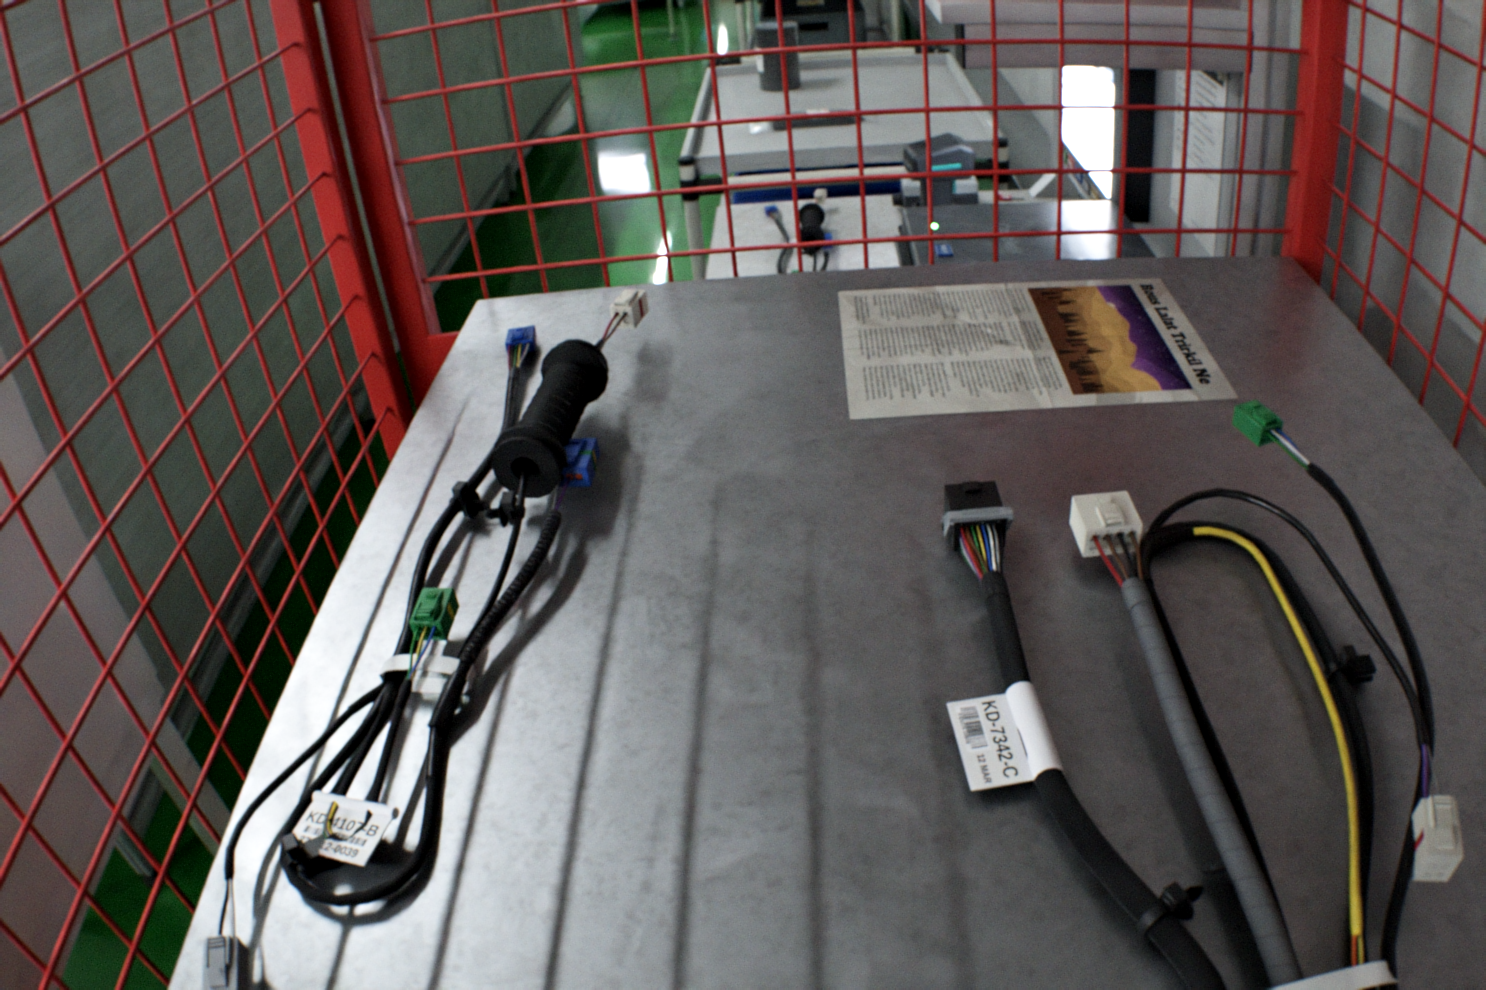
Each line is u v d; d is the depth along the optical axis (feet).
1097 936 1.081
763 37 7.397
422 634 1.508
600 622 1.601
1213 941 1.046
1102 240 3.510
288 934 1.146
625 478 1.909
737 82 7.971
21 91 1.226
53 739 2.891
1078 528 1.584
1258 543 1.568
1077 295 2.353
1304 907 1.056
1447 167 2.694
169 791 3.797
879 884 1.180
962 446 1.899
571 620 1.610
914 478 1.833
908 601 1.581
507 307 2.558
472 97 13.074
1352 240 3.452
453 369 2.320
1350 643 1.392
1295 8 3.575
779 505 1.804
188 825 6.184
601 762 1.372
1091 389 2.019
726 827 1.270
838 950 1.110
